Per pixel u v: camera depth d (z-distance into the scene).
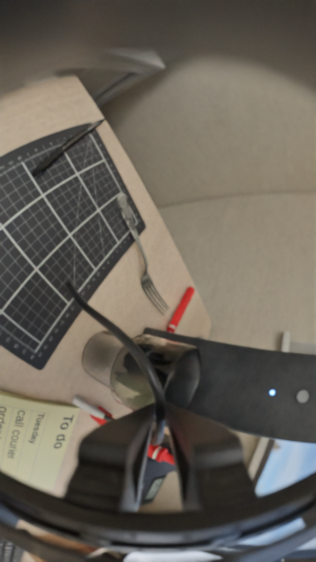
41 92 0.102
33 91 0.094
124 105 0.742
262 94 0.458
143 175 1.160
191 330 0.452
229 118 0.643
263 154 0.727
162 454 0.139
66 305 0.175
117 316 0.240
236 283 0.659
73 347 0.185
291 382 0.145
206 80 0.504
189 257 0.861
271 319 0.515
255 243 0.729
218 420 0.157
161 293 0.326
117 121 0.847
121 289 0.244
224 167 0.900
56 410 0.152
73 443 0.172
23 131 0.107
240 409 0.155
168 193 1.220
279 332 0.478
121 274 0.243
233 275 0.687
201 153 0.882
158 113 0.746
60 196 0.156
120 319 0.245
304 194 0.760
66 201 0.163
